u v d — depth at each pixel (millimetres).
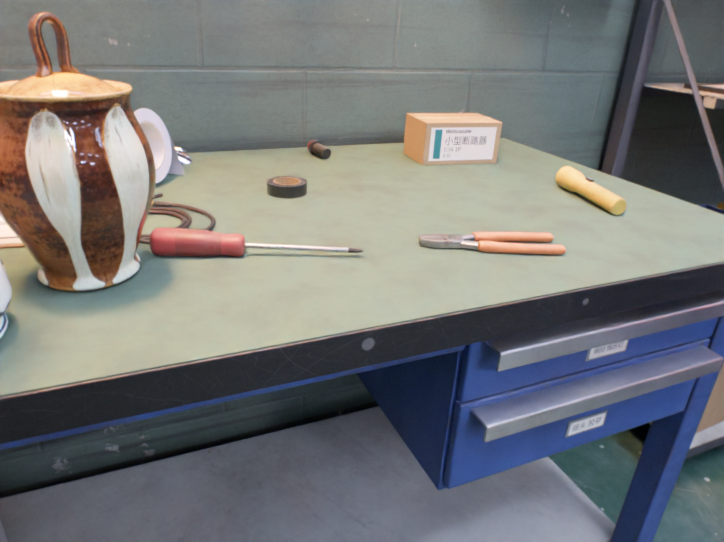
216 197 816
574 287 599
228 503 1110
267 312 517
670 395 840
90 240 501
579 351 645
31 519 1050
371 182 928
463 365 635
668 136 1595
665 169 1647
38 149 452
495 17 1219
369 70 1152
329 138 1178
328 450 1258
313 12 1060
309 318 511
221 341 469
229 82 1051
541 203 870
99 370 423
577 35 1326
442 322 532
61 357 436
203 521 1068
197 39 998
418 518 1100
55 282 529
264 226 718
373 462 1232
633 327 669
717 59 1549
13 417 398
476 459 706
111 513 1073
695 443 1456
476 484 1188
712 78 1571
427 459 744
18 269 571
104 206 487
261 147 1127
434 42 1185
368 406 1549
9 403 393
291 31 1058
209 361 446
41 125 451
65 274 523
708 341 821
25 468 1205
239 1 1000
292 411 1445
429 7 1149
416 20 1149
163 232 609
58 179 459
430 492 1162
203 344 463
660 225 803
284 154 1074
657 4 1313
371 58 1144
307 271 602
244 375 465
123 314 500
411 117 1078
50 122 452
